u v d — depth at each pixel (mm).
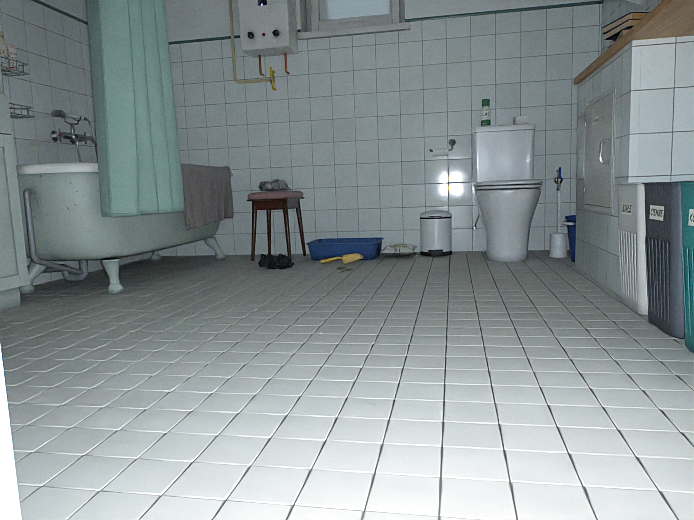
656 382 1212
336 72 3711
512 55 3491
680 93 1921
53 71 3097
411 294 2305
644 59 1928
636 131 1963
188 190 3018
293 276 2915
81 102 3328
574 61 3428
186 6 3853
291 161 3853
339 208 3831
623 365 1330
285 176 3873
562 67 3446
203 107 3919
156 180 2417
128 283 2885
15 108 2803
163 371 1418
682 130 1935
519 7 3454
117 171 2219
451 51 3556
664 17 1664
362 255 3456
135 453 970
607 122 2232
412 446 957
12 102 2805
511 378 1271
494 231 3128
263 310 2102
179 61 3907
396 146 3702
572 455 905
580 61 3422
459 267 3004
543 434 984
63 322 2027
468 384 1246
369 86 3683
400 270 2977
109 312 2173
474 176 3470
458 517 751
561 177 3486
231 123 3896
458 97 3586
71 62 3245
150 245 2832
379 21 3738
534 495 793
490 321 1803
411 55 3606
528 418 1053
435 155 3581
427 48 3581
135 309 2212
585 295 2152
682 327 1518
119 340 1741
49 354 1614
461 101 3585
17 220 2306
